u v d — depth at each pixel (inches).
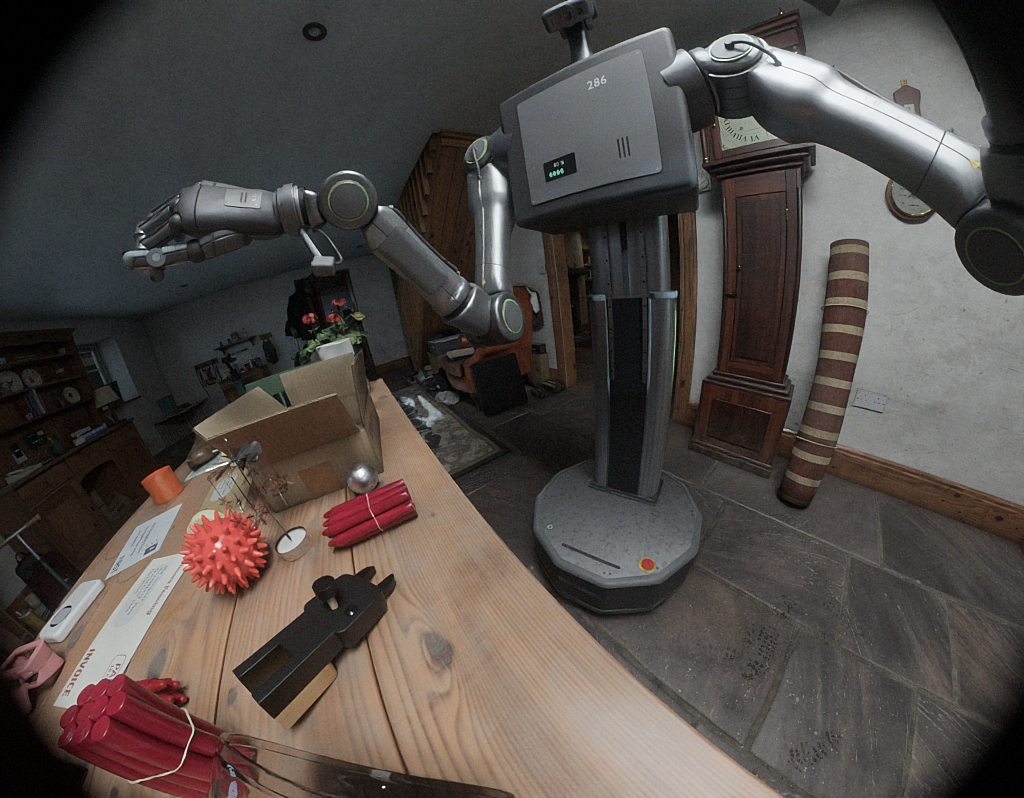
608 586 23.11
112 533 34.02
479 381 84.06
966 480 14.51
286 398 136.49
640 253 21.31
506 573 7.79
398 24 18.72
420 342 132.14
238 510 11.25
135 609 4.34
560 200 16.59
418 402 110.28
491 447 69.04
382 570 8.12
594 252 24.11
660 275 21.50
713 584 27.44
